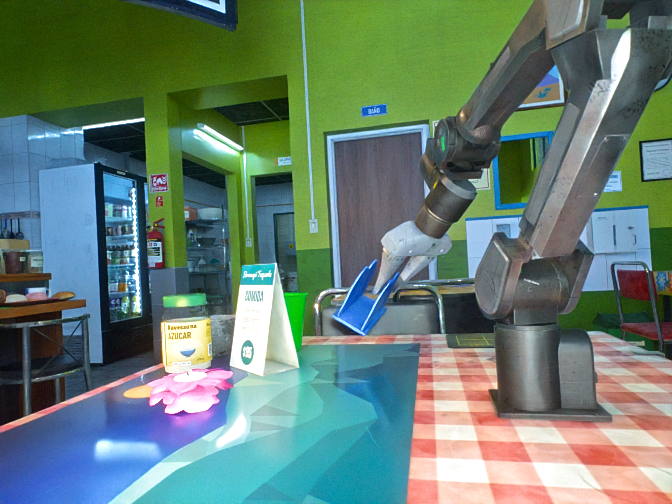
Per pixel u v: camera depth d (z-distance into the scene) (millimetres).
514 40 396
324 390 532
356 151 3720
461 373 582
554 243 380
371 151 3692
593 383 410
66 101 4263
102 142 5952
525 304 418
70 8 4258
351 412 448
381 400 482
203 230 8866
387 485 298
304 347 818
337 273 3686
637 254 3175
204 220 5635
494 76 436
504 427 392
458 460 333
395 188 3647
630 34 277
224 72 3901
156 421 453
